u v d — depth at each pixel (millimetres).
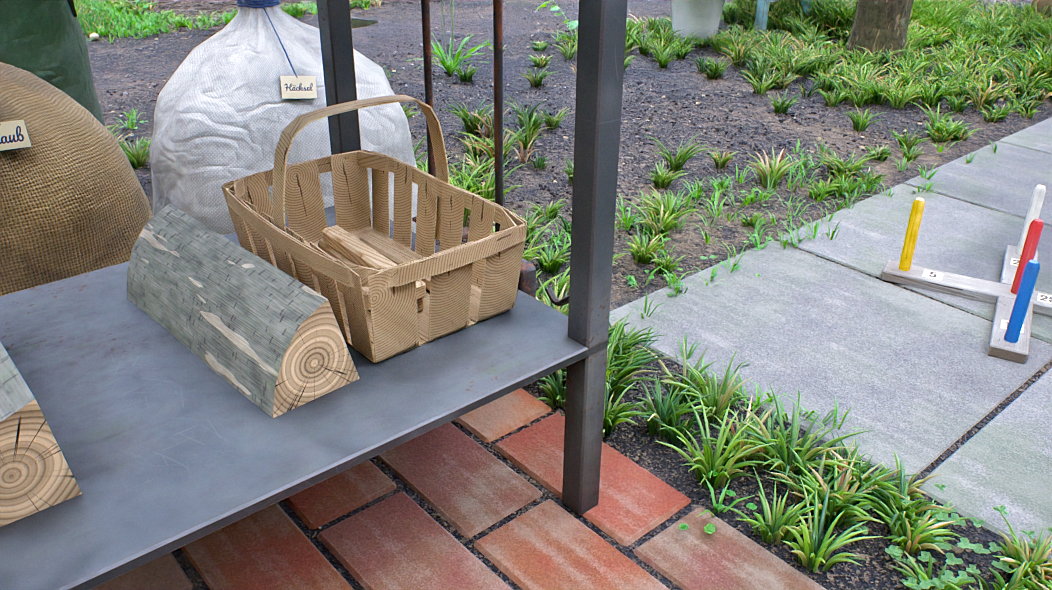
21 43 1377
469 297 850
